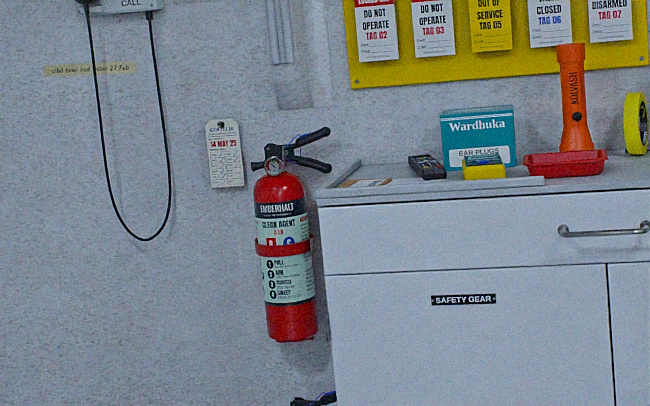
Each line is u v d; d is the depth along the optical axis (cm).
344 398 226.0
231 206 261.9
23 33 264.4
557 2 237.3
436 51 243.7
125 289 270.5
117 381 274.9
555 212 211.7
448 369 220.8
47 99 266.0
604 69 240.8
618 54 238.6
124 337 272.6
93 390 276.6
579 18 238.9
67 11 261.4
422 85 248.7
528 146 246.6
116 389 275.3
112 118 263.8
